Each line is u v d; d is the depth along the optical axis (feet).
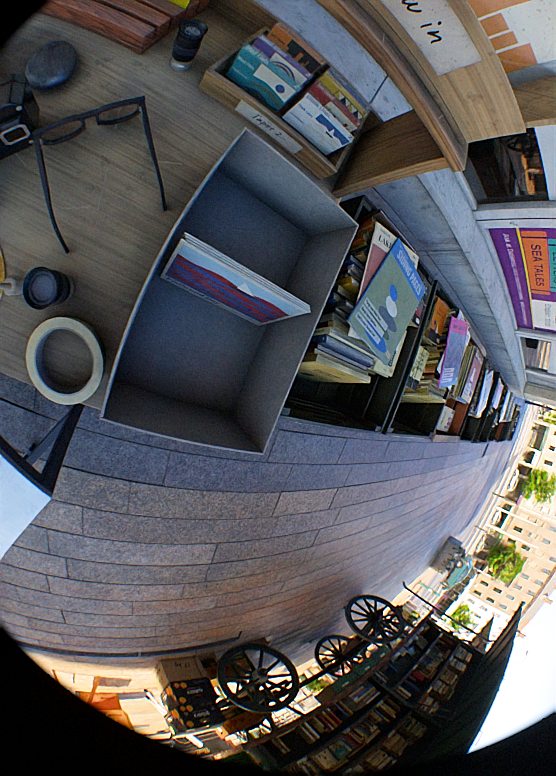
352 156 1.360
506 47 0.442
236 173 0.928
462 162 0.787
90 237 0.678
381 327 2.081
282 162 0.784
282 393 0.958
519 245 4.082
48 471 0.949
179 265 0.776
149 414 0.733
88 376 0.749
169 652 2.949
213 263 0.735
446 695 2.822
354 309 1.854
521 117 0.514
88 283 0.708
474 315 6.408
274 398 0.983
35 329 0.538
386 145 1.136
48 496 0.810
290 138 1.019
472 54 0.395
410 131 1.031
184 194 0.887
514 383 12.214
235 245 1.076
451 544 18.563
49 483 0.890
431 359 3.270
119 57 0.470
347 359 2.116
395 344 2.248
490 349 8.577
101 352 0.726
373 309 1.982
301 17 1.261
